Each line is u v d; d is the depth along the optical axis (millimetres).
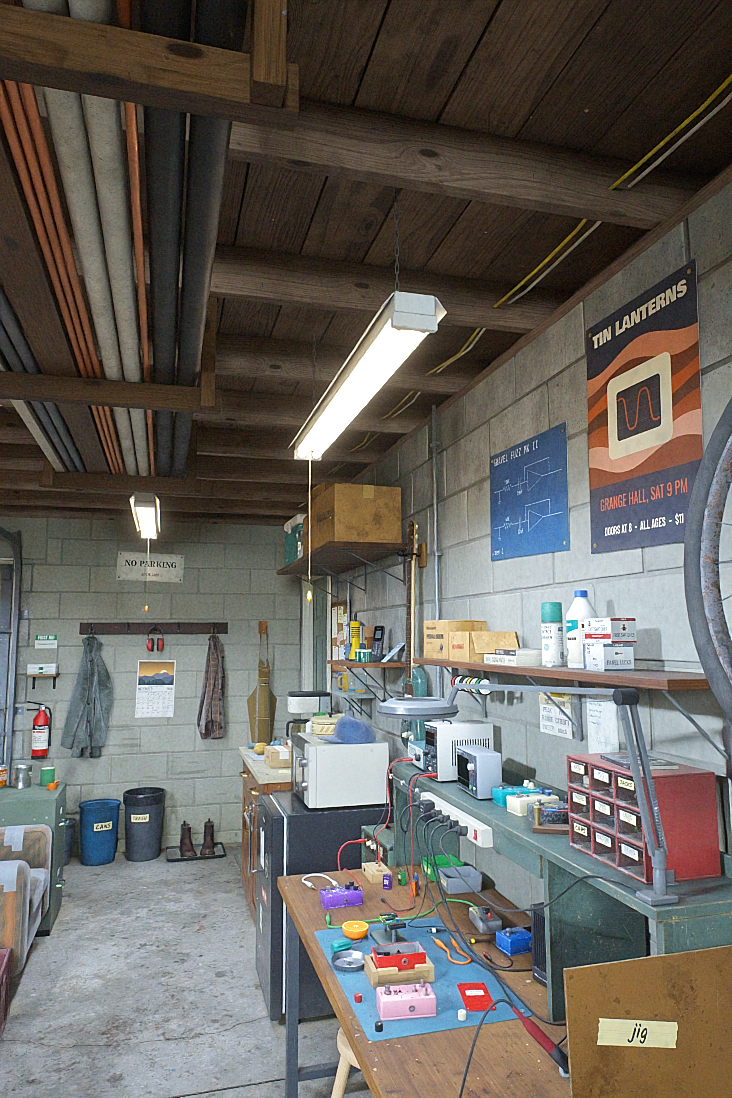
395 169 1509
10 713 5215
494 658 2024
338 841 3088
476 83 1440
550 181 1609
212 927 3991
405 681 3098
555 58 1379
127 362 1858
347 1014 1591
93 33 823
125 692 5543
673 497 1598
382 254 2084
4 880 3127
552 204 1610
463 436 2769
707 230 1524
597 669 1592
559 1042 1459
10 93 935
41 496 5249
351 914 2161
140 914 4184
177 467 3012
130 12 819
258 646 5851
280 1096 2523
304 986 2982
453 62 1388
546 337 2166
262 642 5864
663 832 1284
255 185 1764
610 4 1263
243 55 869
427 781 2312
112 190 1140
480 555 2578
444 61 1386
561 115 1532
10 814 3907
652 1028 1187
